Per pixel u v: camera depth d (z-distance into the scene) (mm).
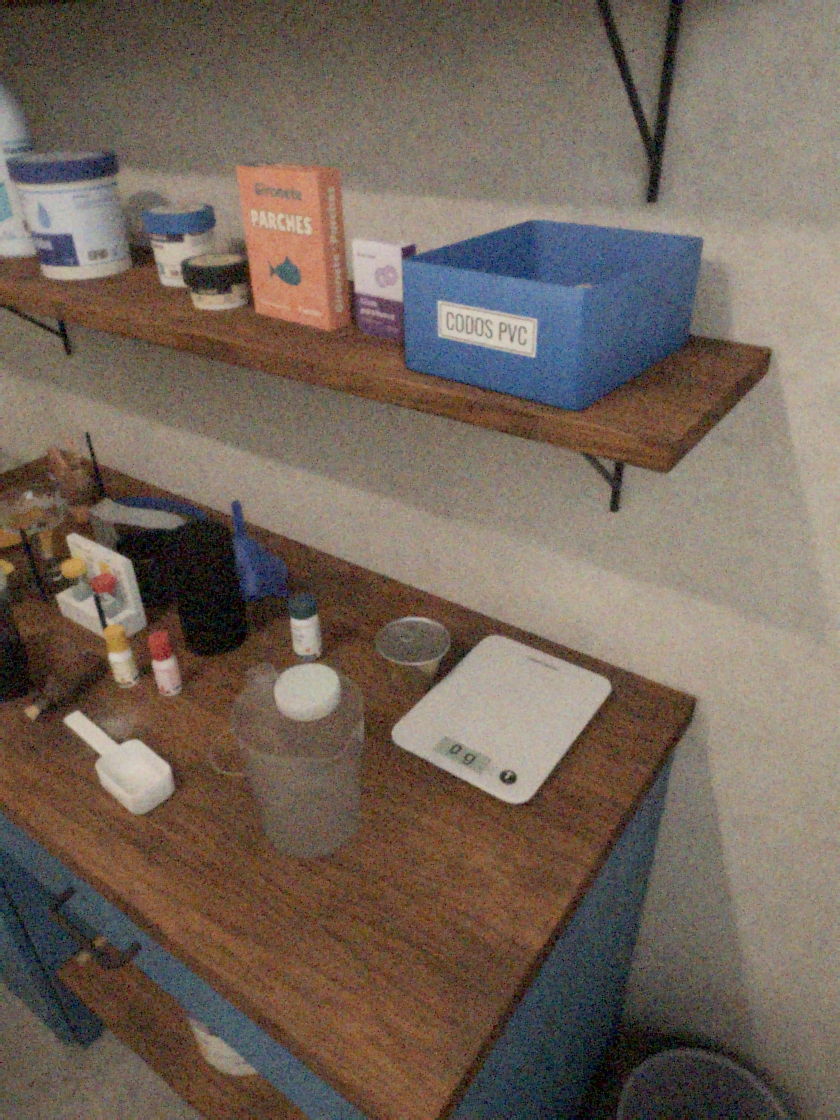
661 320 656
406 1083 594
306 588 1138
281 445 1171
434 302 633
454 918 704
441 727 875
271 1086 1167
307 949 684
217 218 1040
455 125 792
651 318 640
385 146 849
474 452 965
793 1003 1070
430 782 834
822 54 599
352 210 910
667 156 692
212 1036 1121
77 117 1110
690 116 668
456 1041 618
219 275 836
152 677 985
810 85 611
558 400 601
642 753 860
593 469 878
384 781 837
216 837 783
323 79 856
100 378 1374
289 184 736
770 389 729
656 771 862
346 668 990
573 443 596
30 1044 1459
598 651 992
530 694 915
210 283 839
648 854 1044
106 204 970
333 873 746
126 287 950
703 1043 1224
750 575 825
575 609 983
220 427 1238
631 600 927
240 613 1017
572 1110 1175
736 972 1109
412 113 814
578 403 593
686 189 695
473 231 833
